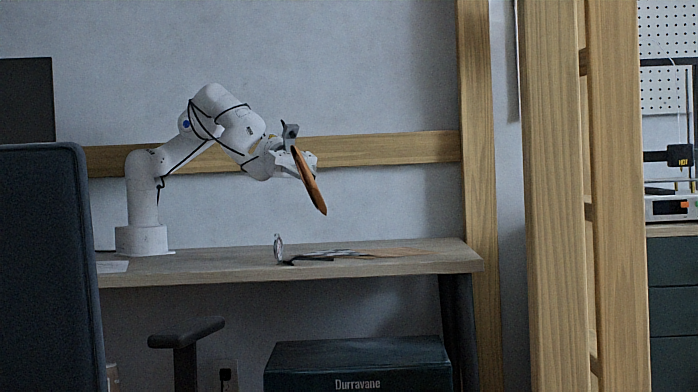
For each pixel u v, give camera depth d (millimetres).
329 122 3393
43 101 3050
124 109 3396
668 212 2923
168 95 3394
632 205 2105
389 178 3397
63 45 3391
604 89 2098
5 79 3042
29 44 3392
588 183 2564
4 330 2021
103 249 3411
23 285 2000
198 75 3391
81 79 3394
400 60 3385
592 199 2128
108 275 2676
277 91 3391
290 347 3110
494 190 3302
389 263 2670
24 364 2021
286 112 3393
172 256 3108
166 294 3414
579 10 2551
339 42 3384
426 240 3272
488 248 3308
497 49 3381
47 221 1973
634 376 2116
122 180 3403
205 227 3406
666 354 2872
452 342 3317
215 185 3402
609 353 2115
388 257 2806
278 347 3119
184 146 3256
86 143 3400
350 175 3398
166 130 3397
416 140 3349
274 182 3400
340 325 3413
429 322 3411
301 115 3393
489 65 3289
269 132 3395
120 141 3399
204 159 3356
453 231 3401
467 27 3286
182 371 2188
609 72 2097
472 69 3290
